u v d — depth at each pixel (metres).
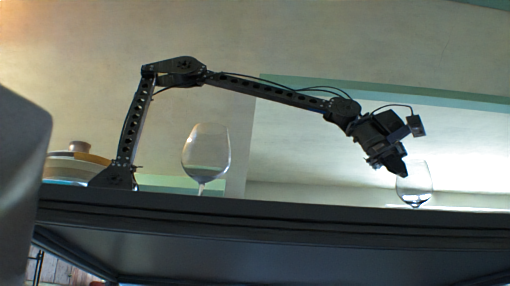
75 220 0.610
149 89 1.215
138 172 3.258
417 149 3.604
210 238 0.620
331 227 0.625
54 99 2.921
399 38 2.595
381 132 1.165
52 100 2.926
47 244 0.835
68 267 1.565
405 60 2.678
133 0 2.511
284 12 2.534
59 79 2.831
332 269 1.048
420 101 2.812
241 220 0.623
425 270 1.028
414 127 1.099
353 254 0.850
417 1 2.448
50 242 0.855
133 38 2.656
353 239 0.618
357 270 1.050
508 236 0.628
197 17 2.569
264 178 4.466
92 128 3.049
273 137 3.566
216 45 2.672
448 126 3.190
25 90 2.884
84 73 2.803
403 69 2.714
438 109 2.971
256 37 2.633
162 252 0.959
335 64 2.717
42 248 0.872
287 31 2.604
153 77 1.233
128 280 1.462
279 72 2.764
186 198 0.624
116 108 2.950
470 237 0.632
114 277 1.451
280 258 0.931
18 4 2.518
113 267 1.310
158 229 0.611
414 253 0.822
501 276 1.059
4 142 0.222
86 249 1.019
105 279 1.398
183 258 1.017
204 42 2.662
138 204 0.616
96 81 2.835
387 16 2.517
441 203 4.500
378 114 1.168
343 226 0.626
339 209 0.627
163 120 2.994
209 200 0.624
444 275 1.112
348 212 0.626
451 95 2.758
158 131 3.046
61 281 1.538
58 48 2.700
